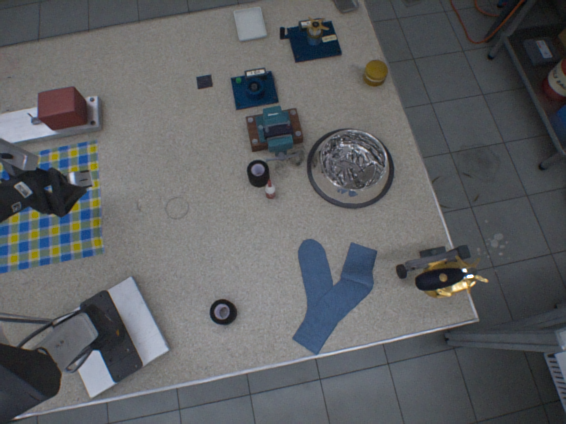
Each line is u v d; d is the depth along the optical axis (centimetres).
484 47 207.7
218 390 153.4
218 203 94.3
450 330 160.3
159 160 98.1
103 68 107.6
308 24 107.7
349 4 114.2
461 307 85.9
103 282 88.2
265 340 84.0
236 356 82.9
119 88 105.3
